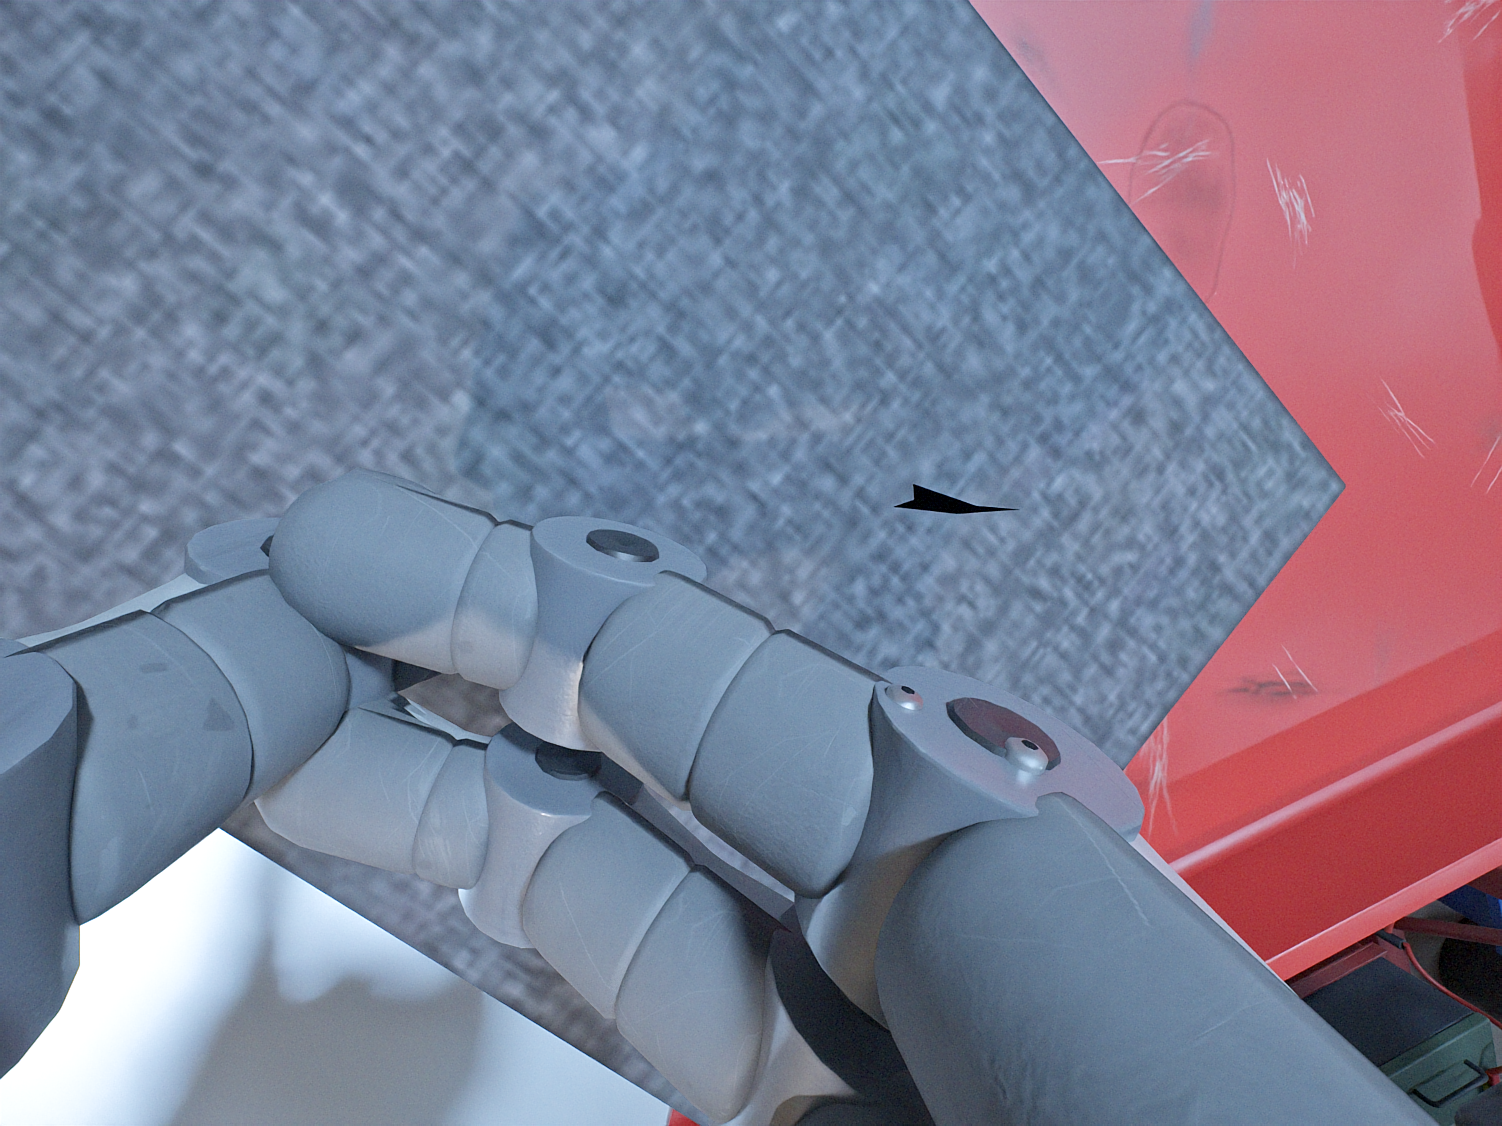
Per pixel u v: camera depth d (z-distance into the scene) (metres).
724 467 0.113
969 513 0.123
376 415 0.101
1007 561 0.126
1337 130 0.280
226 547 0.057
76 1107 0.151
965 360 0.120
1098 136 0.260
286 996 0.178
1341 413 0.296
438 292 0.101
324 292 0.098
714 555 0.114
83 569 0.095
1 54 0.088
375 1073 0.182
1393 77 0.282
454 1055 0.194
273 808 0.058
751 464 0.114
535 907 0.055
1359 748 0.319
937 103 0.114
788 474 0.115
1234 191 0.274
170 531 0.097
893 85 0.112
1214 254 0.275
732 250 0.110
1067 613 0.130
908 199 0.115
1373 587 0.310
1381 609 0.312
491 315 0.103
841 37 0.110
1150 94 0.262
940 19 0.113
